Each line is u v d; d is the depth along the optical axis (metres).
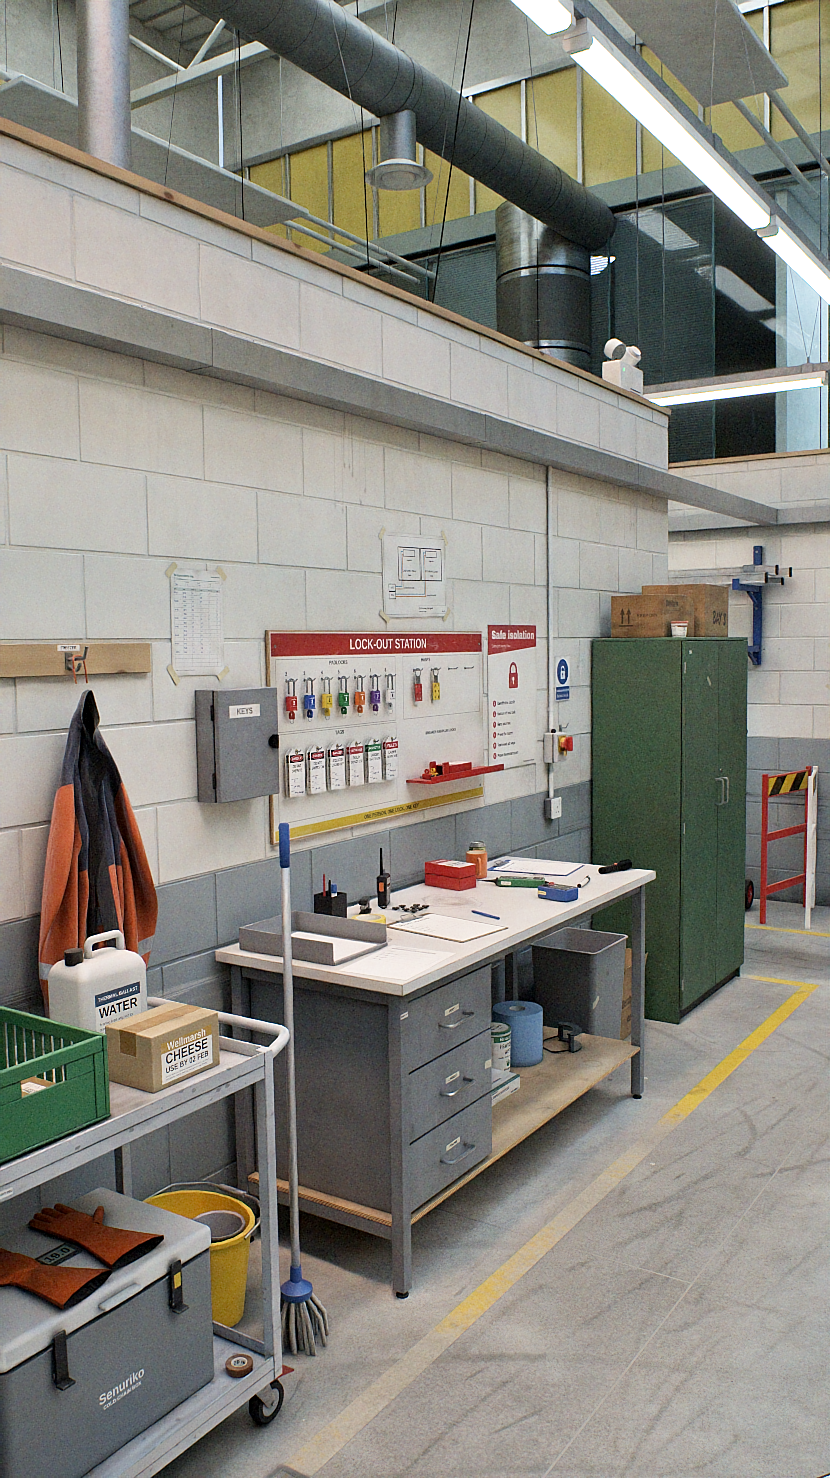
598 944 5.048
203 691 3.257
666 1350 2.866
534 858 5.065
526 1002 4.419
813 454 7.515
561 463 4.953
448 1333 2.958
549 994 4.832
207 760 3.269
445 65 11.616
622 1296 3.116
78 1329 2.209
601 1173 3.860
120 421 3.012
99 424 2.953
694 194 10.265
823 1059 4.876
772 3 9.740
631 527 5.829
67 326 2.732
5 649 2.719
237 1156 3.420
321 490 3.727
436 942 3.421
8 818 2.764
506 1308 3.070
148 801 3.144
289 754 3.576
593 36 2.762
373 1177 3.191
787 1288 3.133
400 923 3.643
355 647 3.886
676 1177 3.819
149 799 3.147
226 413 3.345
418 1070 3.143
